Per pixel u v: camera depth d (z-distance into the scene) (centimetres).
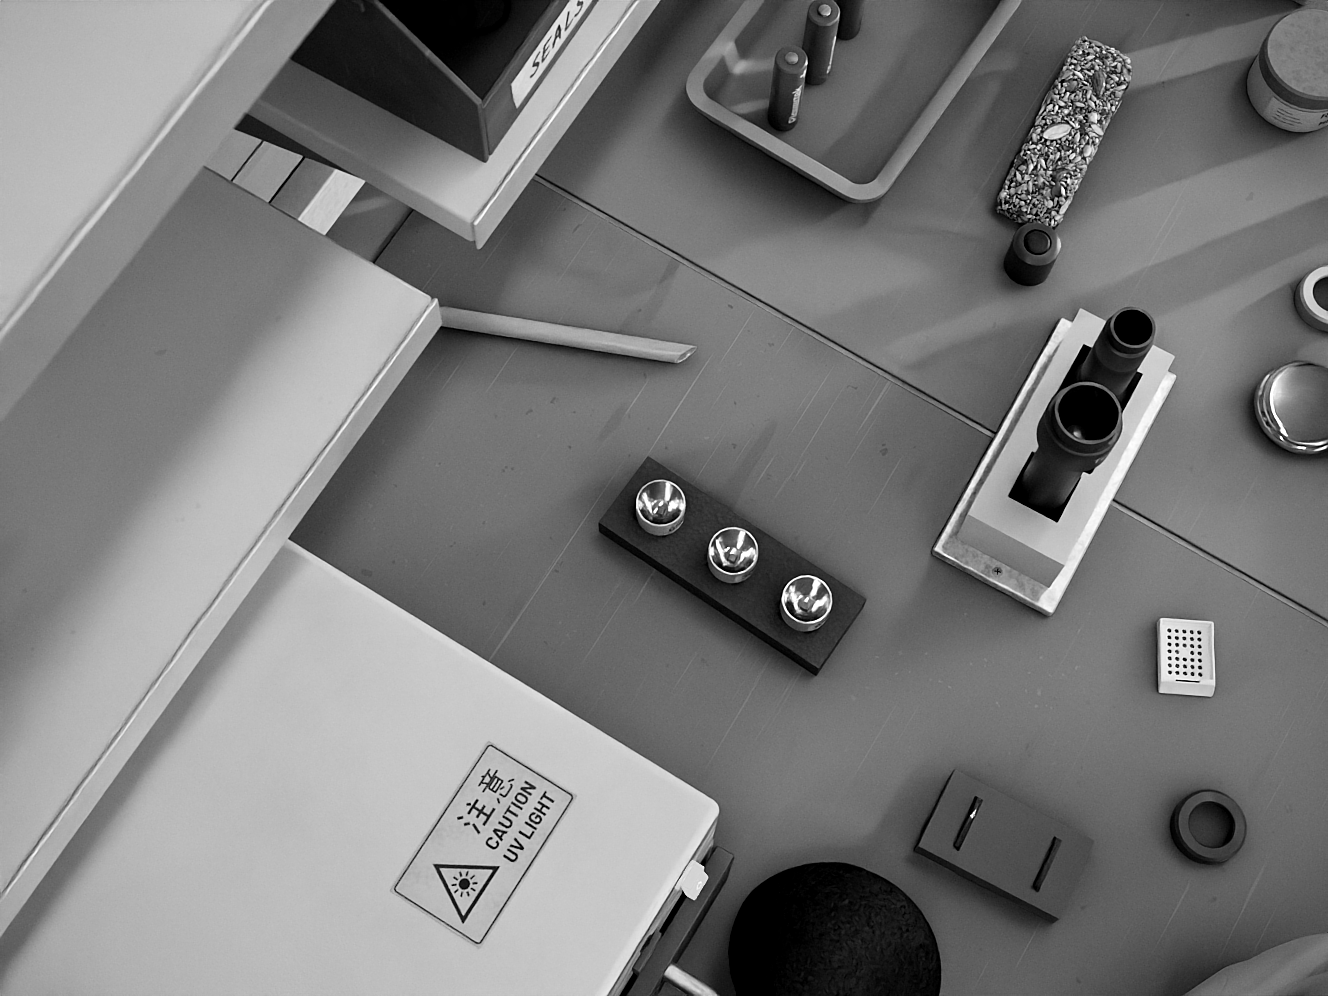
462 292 110.4
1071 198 111.6
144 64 37.1
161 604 67.8
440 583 104.7
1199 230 112.5
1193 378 109.5
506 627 104.0
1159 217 112.8
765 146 110.4
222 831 82.7
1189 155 114.1
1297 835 101.1
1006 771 102.0
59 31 37.3
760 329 110.0
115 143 36.5
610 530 104.3
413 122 73.9
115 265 37.5
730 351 109.5
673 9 116.7
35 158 36.4
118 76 37.0
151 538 68.6
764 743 102.2
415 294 71.9
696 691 103.1
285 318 71.5
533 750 84.1
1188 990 98.5
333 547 105.3
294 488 69.4
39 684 66.8
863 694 103.2
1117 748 102.5
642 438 107.7
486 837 82.8
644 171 113.1
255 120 79.1
